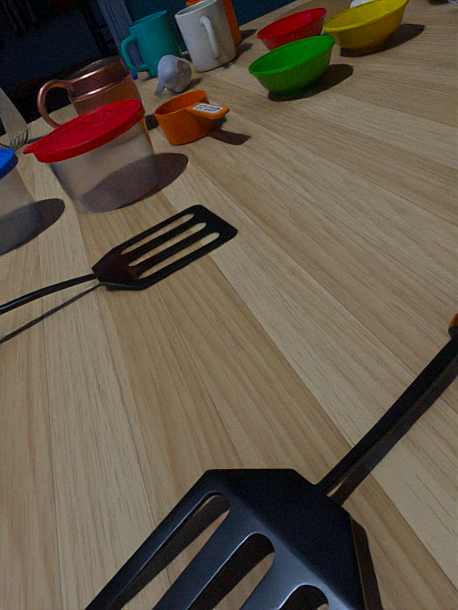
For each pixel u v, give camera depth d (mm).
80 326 363
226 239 385
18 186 699
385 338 256
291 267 331
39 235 528
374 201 360
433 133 409
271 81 576
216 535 191
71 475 256
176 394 275
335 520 180
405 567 173
